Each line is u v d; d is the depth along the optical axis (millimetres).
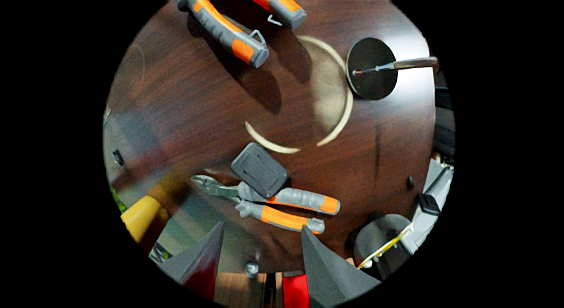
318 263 62
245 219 190
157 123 140
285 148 148
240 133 143
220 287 623
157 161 159
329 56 116
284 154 151
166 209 195
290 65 120
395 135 141
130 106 132
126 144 152
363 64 109
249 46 89
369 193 171
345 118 135
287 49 115
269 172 134
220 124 140
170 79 123
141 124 141
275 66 120
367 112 133
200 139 146
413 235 320
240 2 98
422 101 124
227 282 663
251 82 126
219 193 157
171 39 107
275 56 117
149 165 163
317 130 141
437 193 308
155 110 135
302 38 111
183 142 148
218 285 638
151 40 105
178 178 167
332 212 144
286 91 128
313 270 66
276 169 139
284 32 109
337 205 144
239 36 87
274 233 201
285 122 138
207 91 128
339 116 135
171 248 260
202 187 157
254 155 133
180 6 82
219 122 139
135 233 116
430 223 290
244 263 250
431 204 134
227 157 153
